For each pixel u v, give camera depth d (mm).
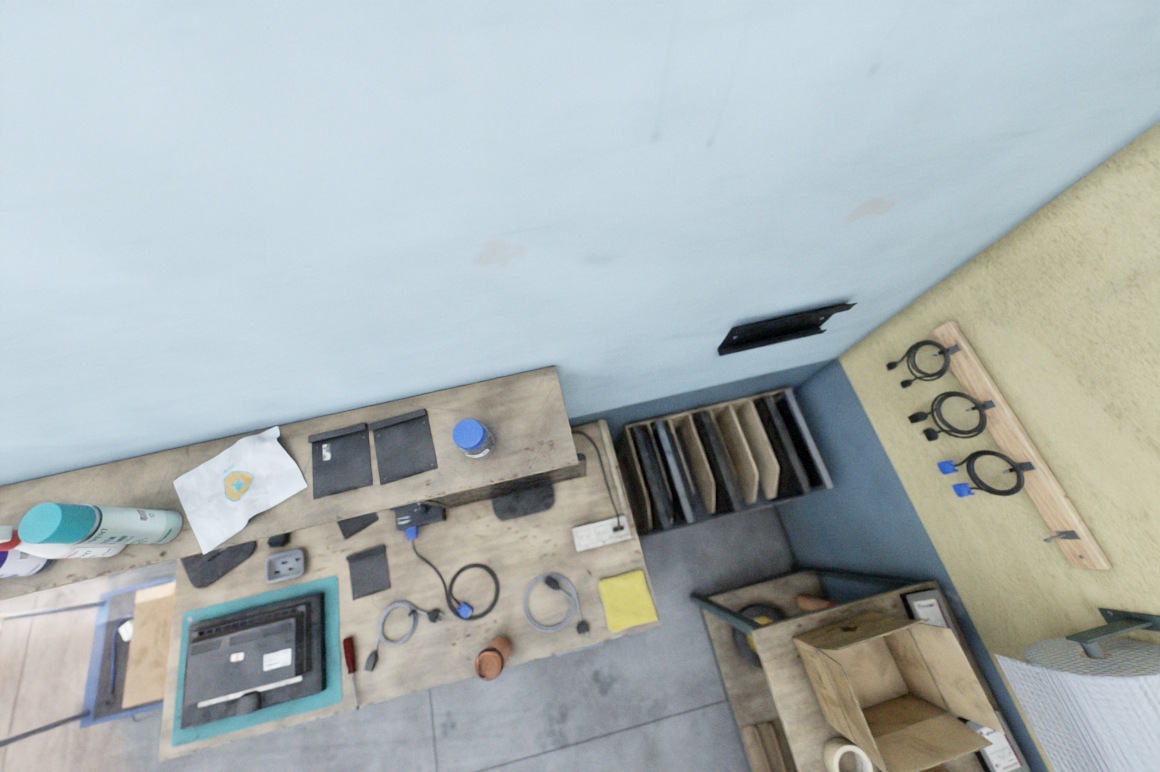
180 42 281
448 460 839
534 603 1232
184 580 1263
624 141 432
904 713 1021
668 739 1765
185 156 347
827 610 1177
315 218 432
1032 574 937
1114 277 696
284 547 1294
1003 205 731
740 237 637
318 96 329
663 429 1485
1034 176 669
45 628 1933
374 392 835
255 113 330
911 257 835
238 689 1105
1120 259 684
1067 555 845
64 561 778
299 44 297
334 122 350
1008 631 1024
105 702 1674
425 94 346
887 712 1044
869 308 1044
